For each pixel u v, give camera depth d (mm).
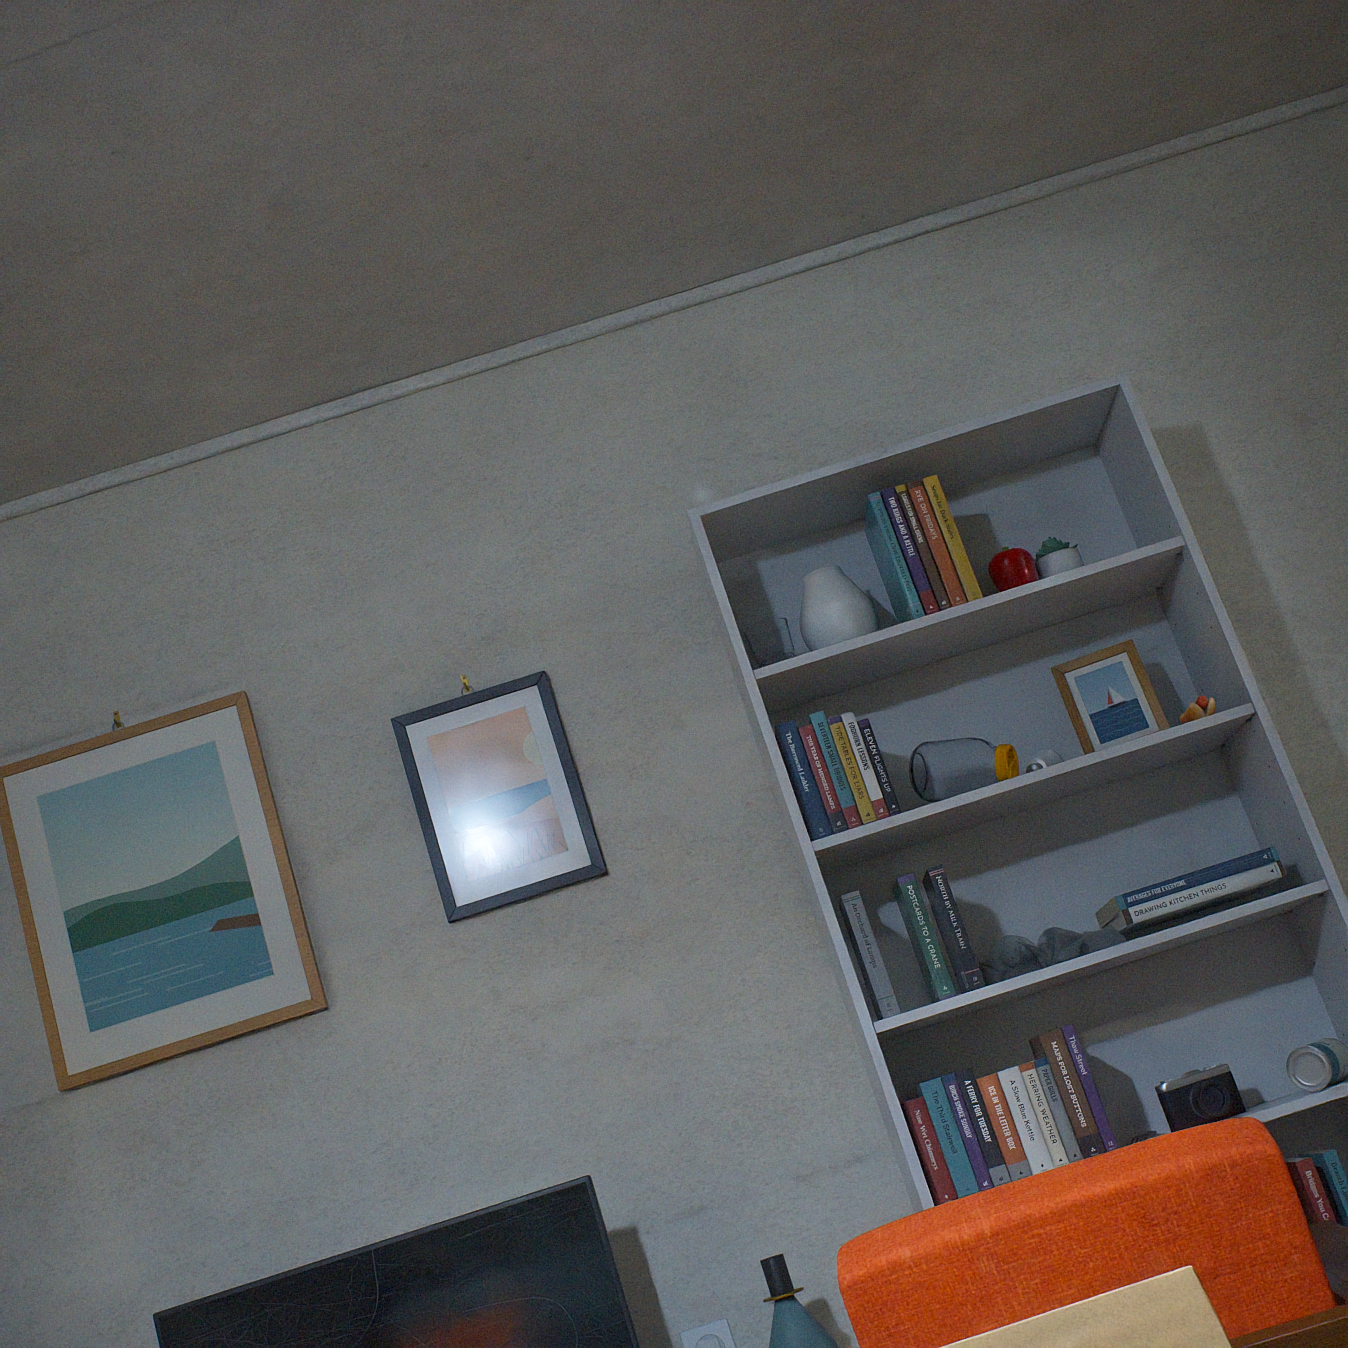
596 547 3589
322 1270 3037
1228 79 3556
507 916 3412
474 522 3620
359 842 3468
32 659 3607
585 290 3578
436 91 2843
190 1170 3331
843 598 3288
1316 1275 2046
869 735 3172
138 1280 3286
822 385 3646
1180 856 3324
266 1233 3293
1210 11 3302
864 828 3098
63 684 3590
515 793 3454
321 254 3177
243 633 3592
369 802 3487
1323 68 3629
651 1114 3302
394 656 3559
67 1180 3341
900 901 3177
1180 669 3413
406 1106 3334
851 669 3309
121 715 3565
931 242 3711
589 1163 3287
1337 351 3591
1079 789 3326
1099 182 3720
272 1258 3281
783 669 3179
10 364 3209
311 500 3655
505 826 3440
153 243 2997
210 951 3416
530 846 3427
